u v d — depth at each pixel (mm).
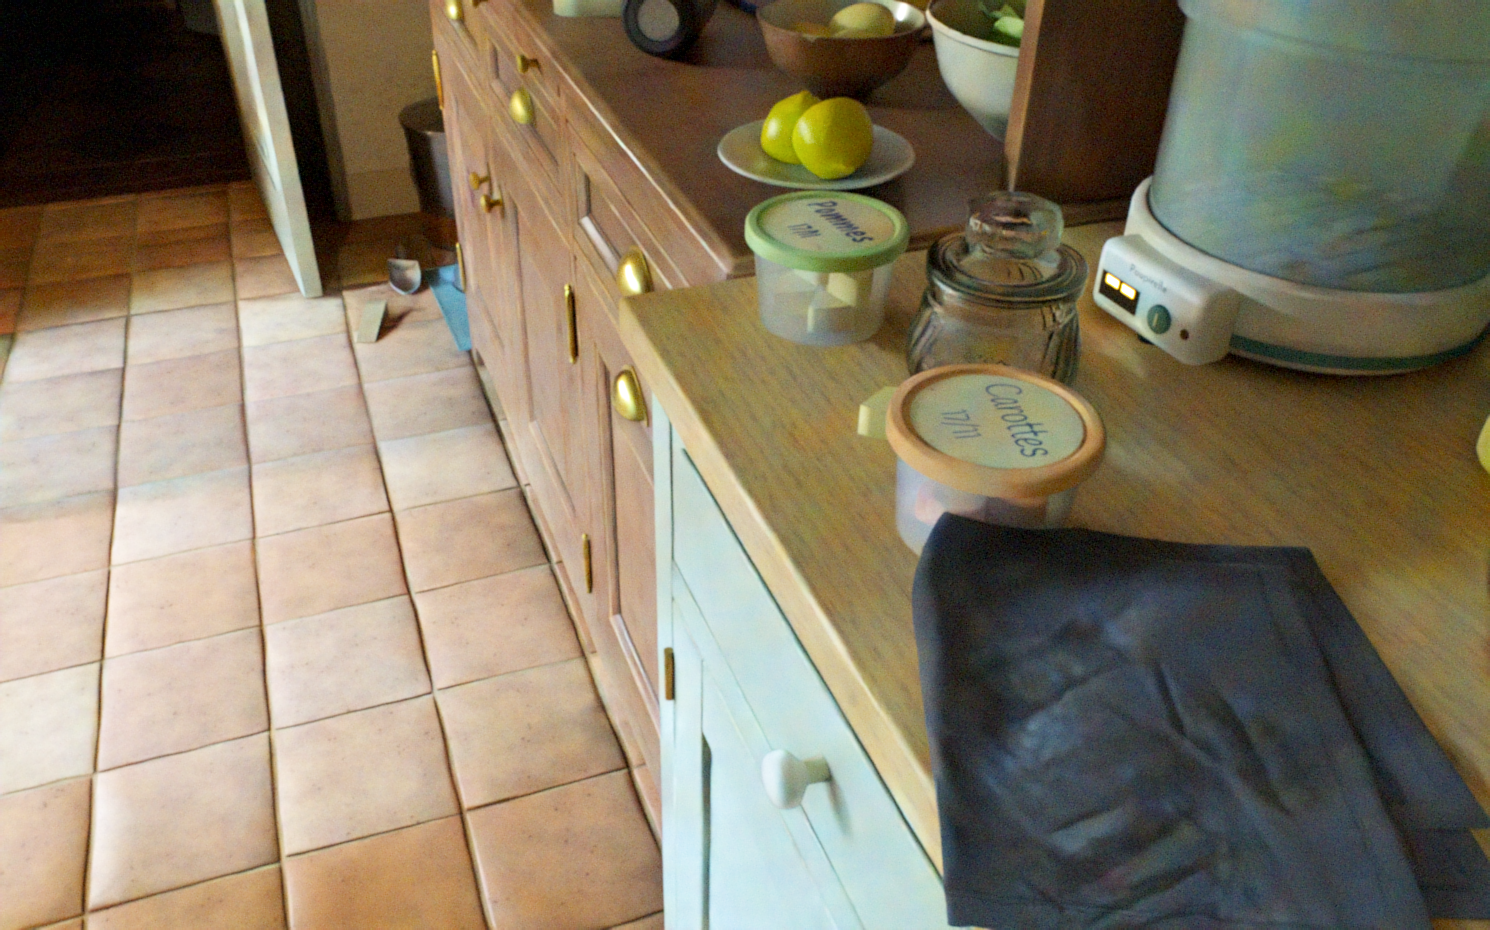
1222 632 503
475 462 2170
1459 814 431
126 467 2147
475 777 1586
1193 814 427
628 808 1547
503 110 1568
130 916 1412
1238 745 453
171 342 2514
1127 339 716
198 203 3099
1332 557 552
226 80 3902
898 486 593
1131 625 507
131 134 3497
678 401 666
